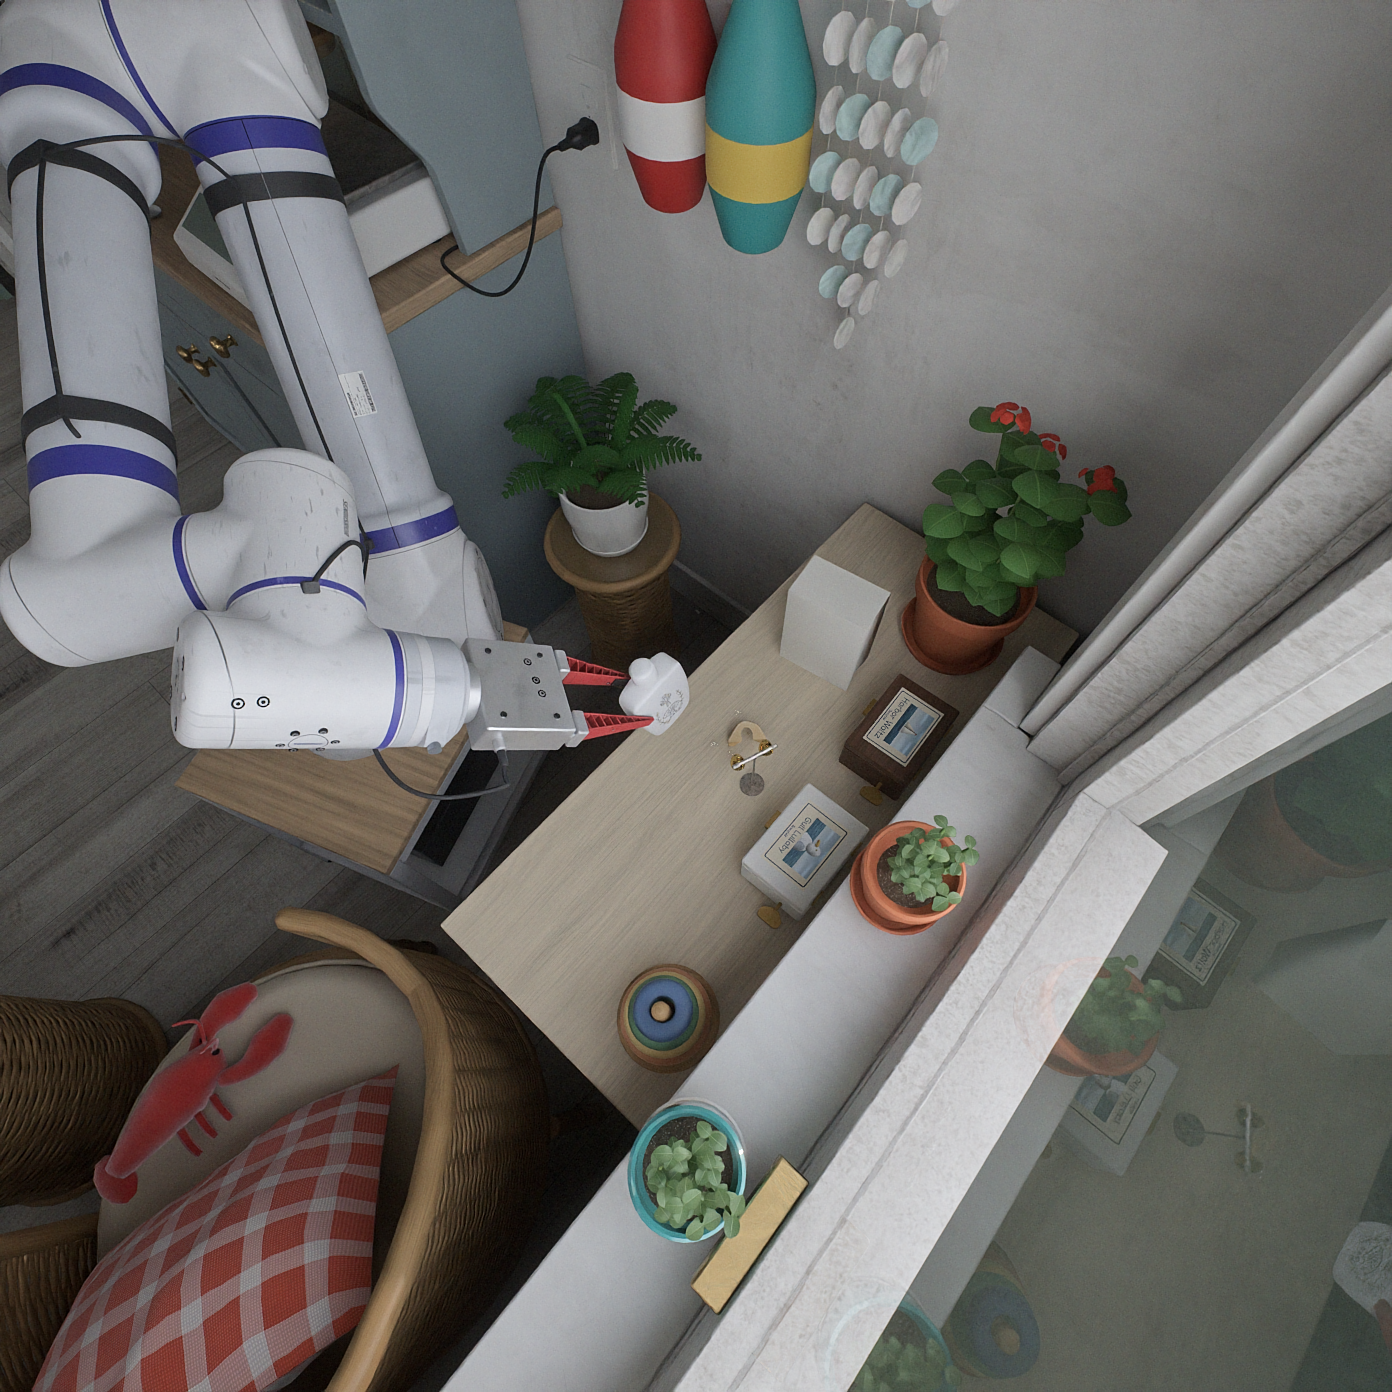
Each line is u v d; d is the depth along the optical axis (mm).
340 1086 914
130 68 664
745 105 675
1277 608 432
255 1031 947
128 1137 839
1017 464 764
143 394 607
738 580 1567
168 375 2049
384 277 1004
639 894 824
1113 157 602
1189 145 564
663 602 1448
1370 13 455
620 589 1271
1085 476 754
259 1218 668
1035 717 711
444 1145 652
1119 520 697
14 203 614
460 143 921
